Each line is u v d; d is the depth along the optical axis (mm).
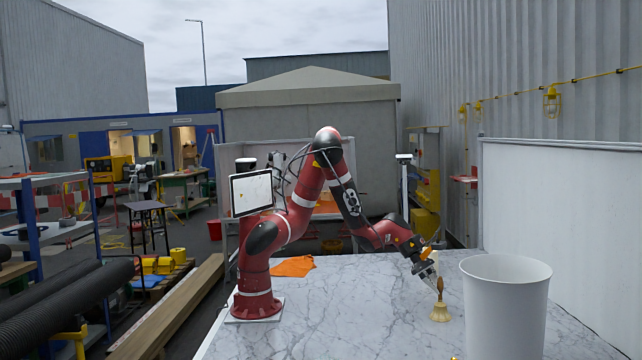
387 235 1536
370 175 6813
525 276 1215
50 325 1833
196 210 8873
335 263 2183
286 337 1406
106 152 14071
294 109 6737
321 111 6731
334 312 1586
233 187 1471
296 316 1567
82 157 13970
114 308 3551
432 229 4905
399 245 1542
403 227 1544
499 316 1061
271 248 1531
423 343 1320
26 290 2064
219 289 4164
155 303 3867
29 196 2384
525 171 1762
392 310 1577
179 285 4051
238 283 1578
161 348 2860
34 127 14144
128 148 17155
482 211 2285
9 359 1586
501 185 2019
